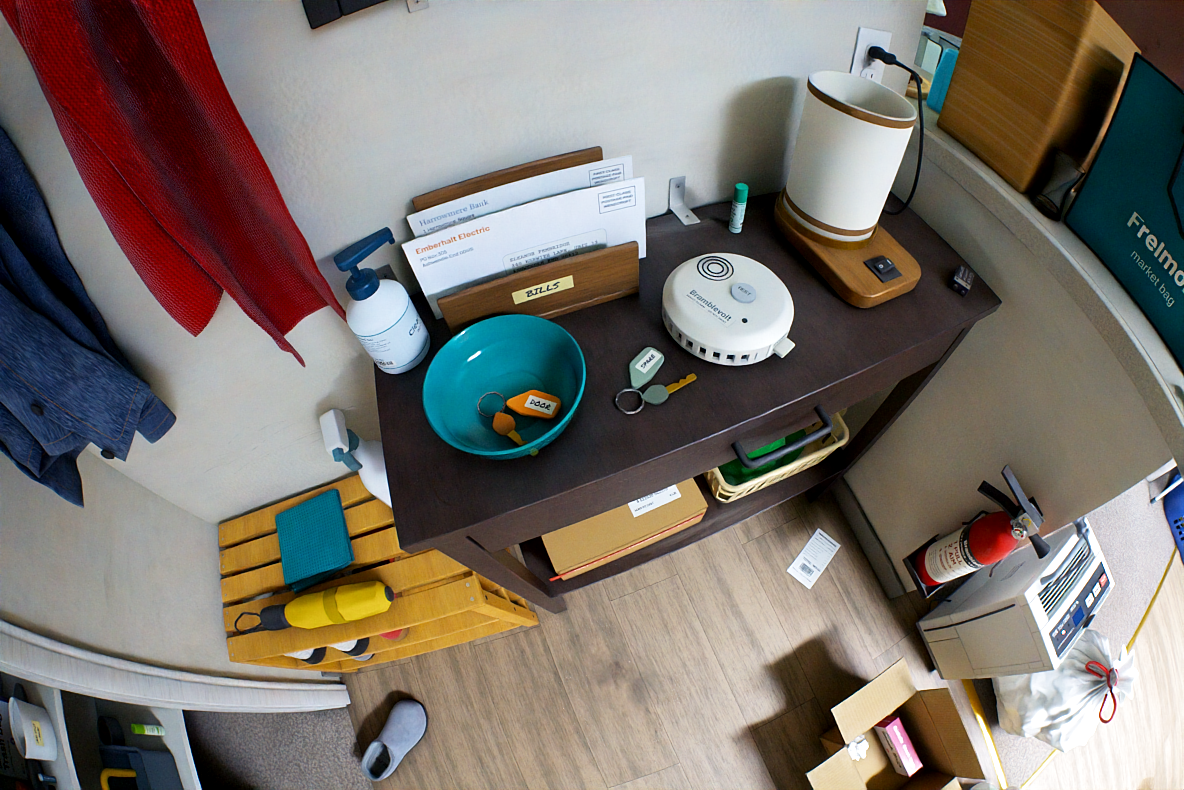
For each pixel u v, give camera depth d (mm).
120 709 493
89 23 78
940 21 2295
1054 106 291
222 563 669
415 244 395
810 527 1107
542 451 397
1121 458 326
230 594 635
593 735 873
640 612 1032
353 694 920
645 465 391
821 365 426
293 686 732
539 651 992
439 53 317
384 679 948
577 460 391
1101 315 317
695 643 980
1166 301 251
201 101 195
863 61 436
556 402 398
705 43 387
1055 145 342
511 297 433
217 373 479
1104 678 432
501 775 818
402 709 868
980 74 380
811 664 917
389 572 669
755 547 1095
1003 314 499
